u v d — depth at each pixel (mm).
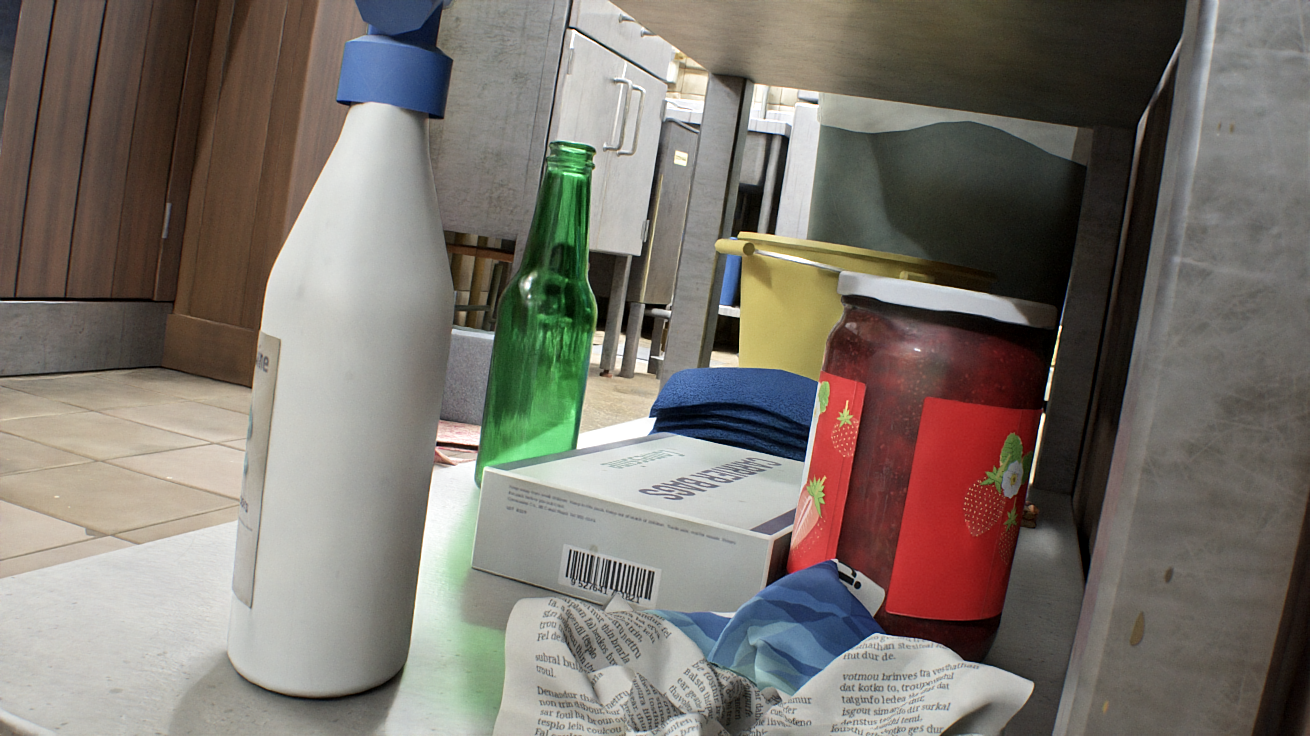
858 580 413
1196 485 207
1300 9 197
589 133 2400
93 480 1152
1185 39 225
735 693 352
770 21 810
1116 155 985
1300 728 208
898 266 855
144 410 1546
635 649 340
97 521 1018
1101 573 215
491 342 1794
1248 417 203
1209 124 203
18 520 974
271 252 1843
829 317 871
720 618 433
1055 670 495
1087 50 722
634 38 2537
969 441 429
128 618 384
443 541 553
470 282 2995
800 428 714
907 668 340
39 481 1109
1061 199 1100
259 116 1860
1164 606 209
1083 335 999
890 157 1144
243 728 320
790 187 3968
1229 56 202
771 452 714
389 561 357
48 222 1620
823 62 934
